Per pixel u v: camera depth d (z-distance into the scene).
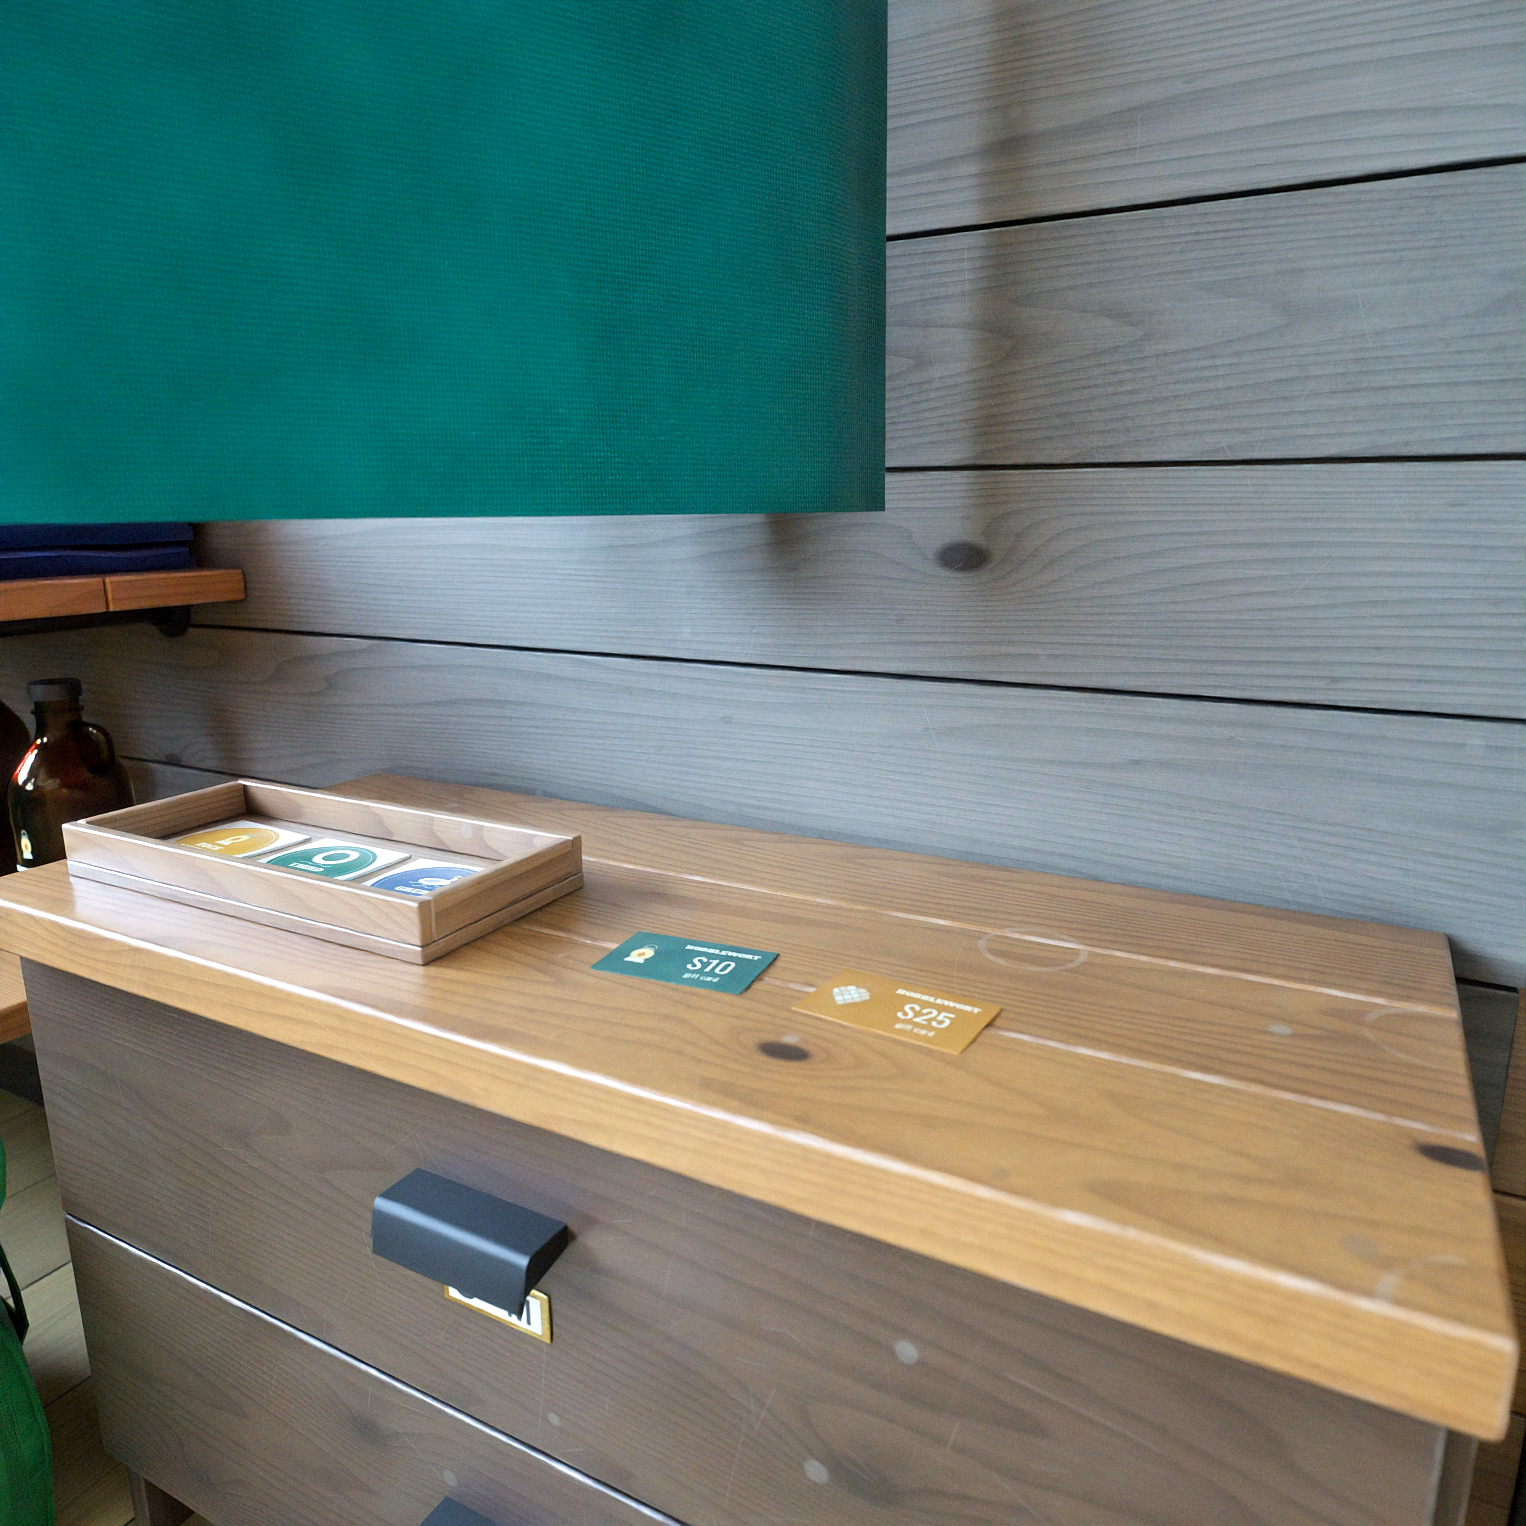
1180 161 0.607
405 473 0.475
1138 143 0.615
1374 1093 0.451
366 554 0.966
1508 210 0.545
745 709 0.813
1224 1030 0.506
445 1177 0.568
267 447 0.444
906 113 0.672
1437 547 0.587
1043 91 0.633
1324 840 0.643
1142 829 0.692
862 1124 0.431
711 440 0.554
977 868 0.730
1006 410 0.680
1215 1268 0.354
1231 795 0.662
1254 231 0.598
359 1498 0.669
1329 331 0.591
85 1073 0.722
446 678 0.950
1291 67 0.574
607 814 0.862
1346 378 0.591
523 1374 0.570
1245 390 0.615
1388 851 0.628
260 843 0.753
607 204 0.498
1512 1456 0.683
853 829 0.790
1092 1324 0.407
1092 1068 0.472
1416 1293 0.337
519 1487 0.591
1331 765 0.633
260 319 0.434
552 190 0.483
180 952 0.602
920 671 0.741
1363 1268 0.348
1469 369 0.565
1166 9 0.596
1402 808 0.620
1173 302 0.624
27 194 0.383
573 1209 0.527
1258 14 0.577
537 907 0.660
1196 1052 0.486
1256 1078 0.464
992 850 0.743
